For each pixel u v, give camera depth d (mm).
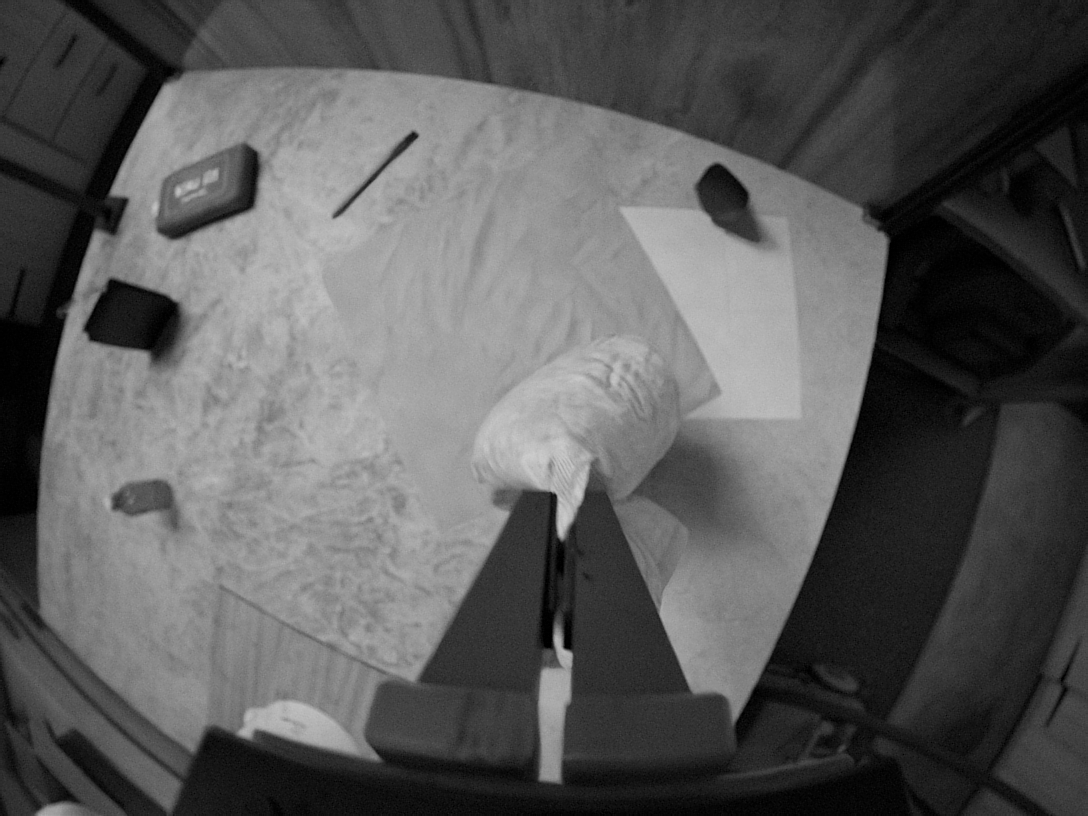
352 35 420
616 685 66
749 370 451
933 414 1096
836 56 263
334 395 482
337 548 478
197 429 496
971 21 155
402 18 381
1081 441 1021
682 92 395
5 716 650
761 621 443
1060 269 380
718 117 412
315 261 489
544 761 456
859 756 1074
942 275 827
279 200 496
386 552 474
